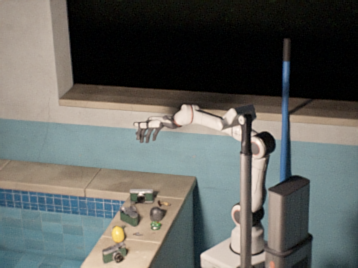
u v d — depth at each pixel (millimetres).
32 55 4573
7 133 4813
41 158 4819
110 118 4600
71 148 4740
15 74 4647
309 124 4312
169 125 3873
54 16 4501
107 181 4569
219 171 4553
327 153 4348
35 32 4514
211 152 4521
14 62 4619
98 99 4613
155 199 4360
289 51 4187
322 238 4550
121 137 4628
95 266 3785
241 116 3350
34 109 4703
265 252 3597
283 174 4391
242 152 3411
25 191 4626
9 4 4489
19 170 4731
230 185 4569
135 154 4648
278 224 3504
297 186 3509
